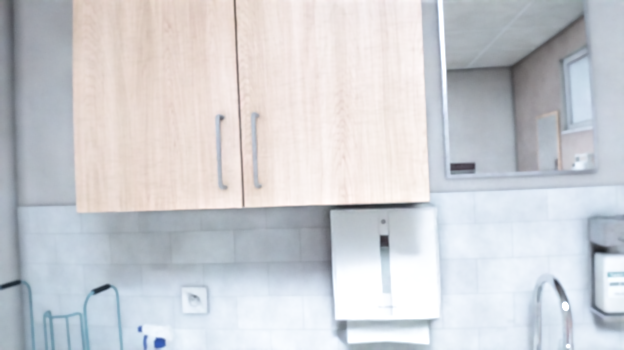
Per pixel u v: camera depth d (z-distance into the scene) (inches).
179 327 51.76
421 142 36.53
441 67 48.25
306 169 37.65
